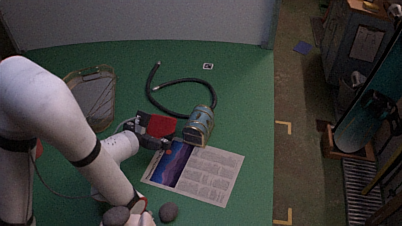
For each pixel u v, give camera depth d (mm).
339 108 2315
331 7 2171
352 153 2100
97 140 561
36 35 1246
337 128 1954
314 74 2550
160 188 965
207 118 987
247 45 1293
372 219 1814
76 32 1256
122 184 709
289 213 1961
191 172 991
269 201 953
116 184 684
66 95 455
